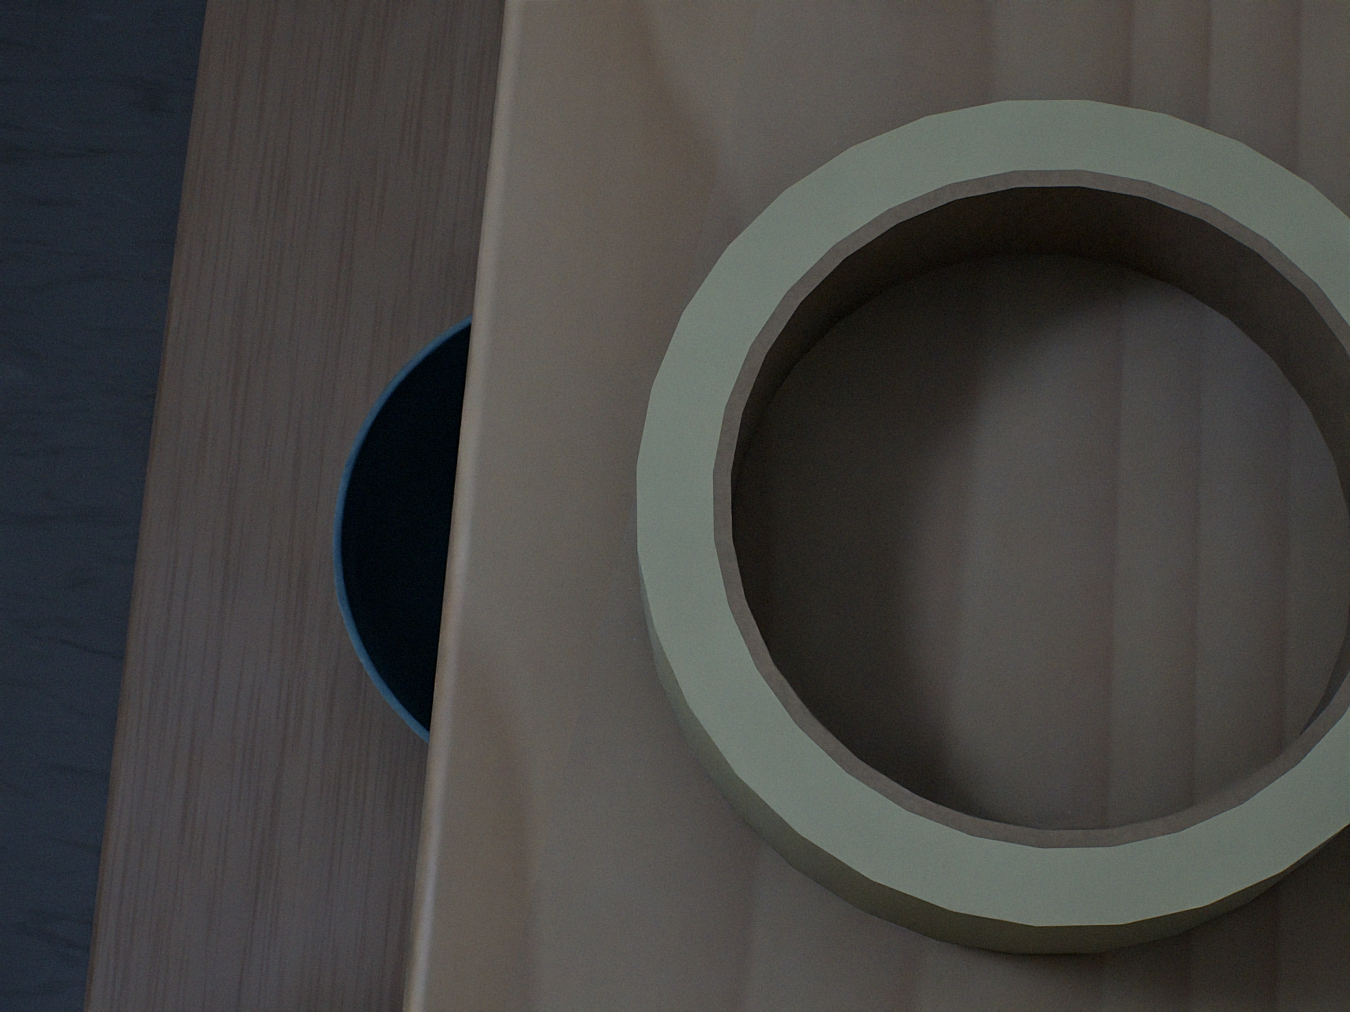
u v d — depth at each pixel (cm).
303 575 118.0
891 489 42.3
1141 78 43.5
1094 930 39.0
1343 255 40.4
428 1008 40.8
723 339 40.1
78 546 210.9
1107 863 38.7
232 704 117.0
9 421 212.8
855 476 42.3
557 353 42.7
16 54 218.5
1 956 204.9
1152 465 42.4
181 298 120.4
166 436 119.2
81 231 215.7
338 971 114.8
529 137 43.4
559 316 42.8
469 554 42.1
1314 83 43.5
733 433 39.9
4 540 211.0
